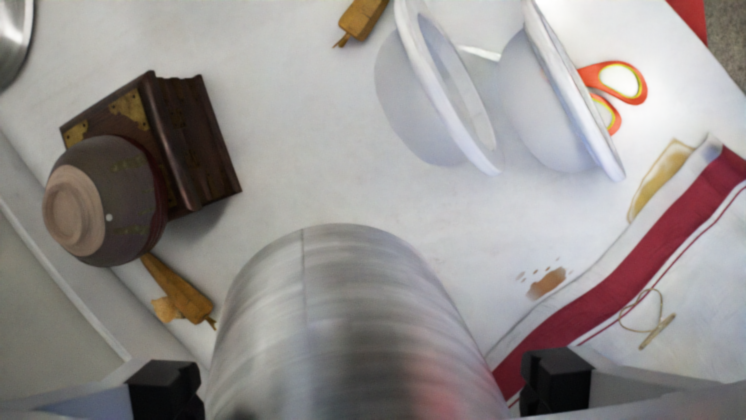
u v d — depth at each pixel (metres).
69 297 0.511
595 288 0.468
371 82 0.466
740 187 0.414
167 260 0.562
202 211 0.536
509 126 0.451
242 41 0.481
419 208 0.486
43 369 0.426
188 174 0.432
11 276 0.467
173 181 0.422
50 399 0.066
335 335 0.102
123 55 0.512
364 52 0.461
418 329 0.108
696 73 0.403
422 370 0.095
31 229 0.518
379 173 0.486
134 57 0.510
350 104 0.475
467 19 0.435
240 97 0.496
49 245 0.526
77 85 0.534
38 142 0.567
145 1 0.491
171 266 0.562
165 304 0.544
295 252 0.141
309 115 0.486
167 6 0.488
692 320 0.453
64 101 0.543
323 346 0.099
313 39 0.467
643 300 0.461
